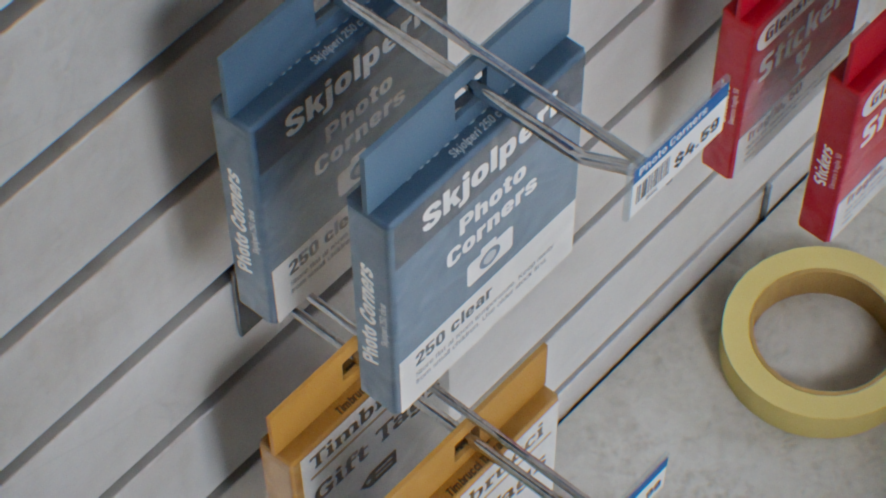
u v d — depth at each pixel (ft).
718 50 3.570
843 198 3.644
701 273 4.648
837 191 3.614
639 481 4.429
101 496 3.206
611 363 4.547
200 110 2.761
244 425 3.394
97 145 2.630
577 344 4.322
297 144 2.571
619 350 4.537
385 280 2.493
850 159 3.547
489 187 2.538
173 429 3.258
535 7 2.426
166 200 2.856
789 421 4.443
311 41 2.518
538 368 3.107
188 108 2.736
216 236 2.980
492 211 2.584
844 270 4.574
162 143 2.738
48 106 2.506
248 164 2.529
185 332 3.073
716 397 4.520
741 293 4.549
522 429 3.131
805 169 4.774
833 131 3.510
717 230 4.601
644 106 3.862
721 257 4.688
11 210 2.572
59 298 2.786
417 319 2.602
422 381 2.723
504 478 3.178
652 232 4.305
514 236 2.676
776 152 4.557
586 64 3.575
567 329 4.229
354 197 2.425
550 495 2.995
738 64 3.560
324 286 3.321
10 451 2.897
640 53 3.711
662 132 4.001
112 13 2.495
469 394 4.039
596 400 4.518
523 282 2.784
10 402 2.824
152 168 2.755
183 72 2.679
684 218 4.364
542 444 3.216
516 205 2.626
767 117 3.754
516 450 2.965
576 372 4.441
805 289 4.623
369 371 2.694
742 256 4.682
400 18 2.581
